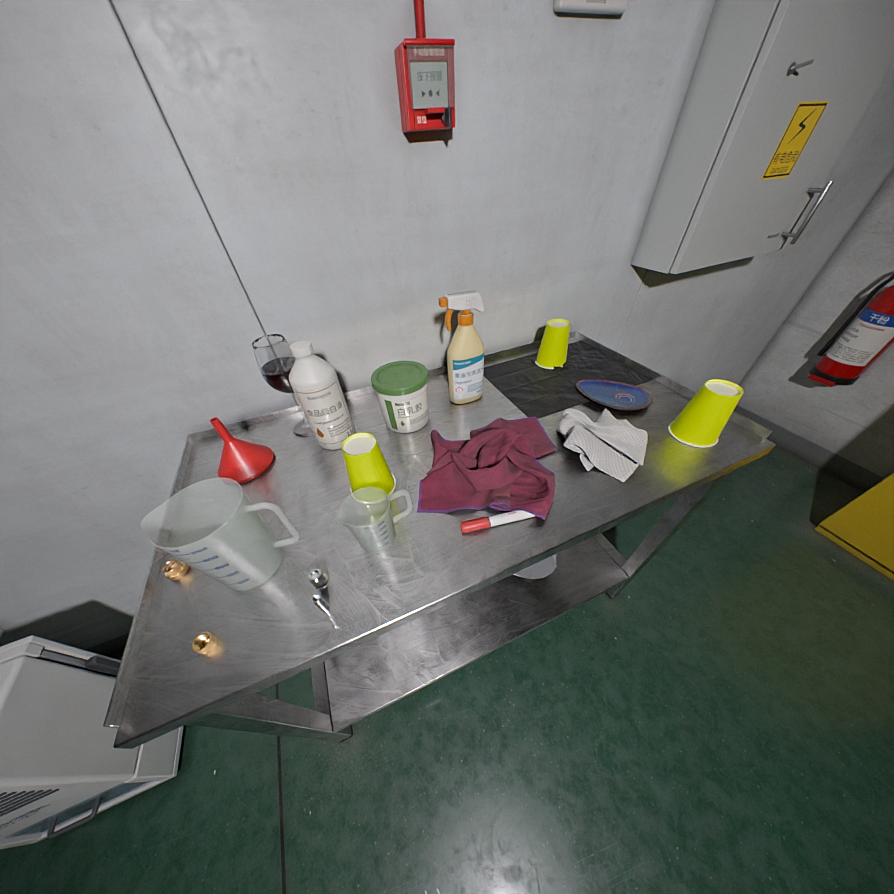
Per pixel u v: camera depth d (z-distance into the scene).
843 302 1.323
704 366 1.484
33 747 0.600
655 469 0.578
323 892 0.736
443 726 0.947
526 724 0.938
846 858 0.718
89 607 0.964
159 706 0.363
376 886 0.738
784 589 1.163
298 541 0.517
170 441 0.737
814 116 0.683
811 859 0.721
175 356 0.632
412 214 0.635
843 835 0.743
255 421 0.764
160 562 0.500
